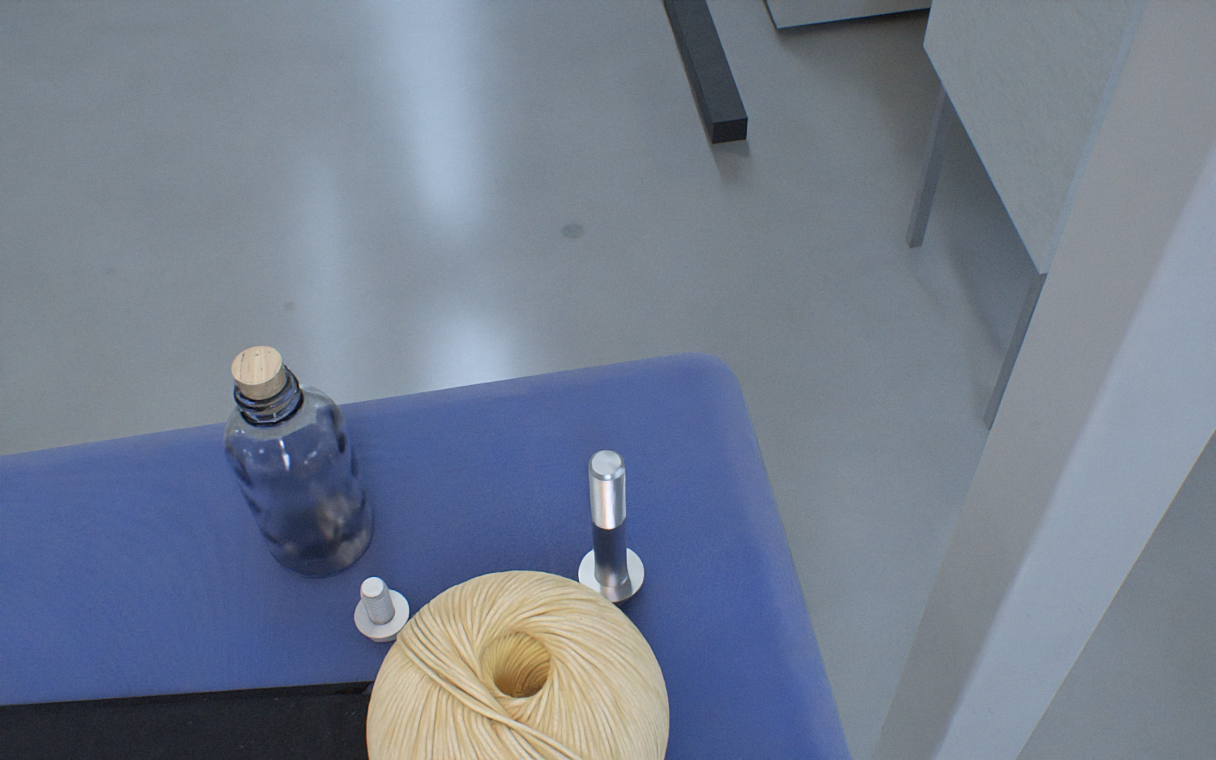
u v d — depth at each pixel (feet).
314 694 1.421
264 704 1.400
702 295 5.680
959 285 5.664
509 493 1.582
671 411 1.648
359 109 6.503
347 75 6.666
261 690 1.427
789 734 1.386
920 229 5.500
